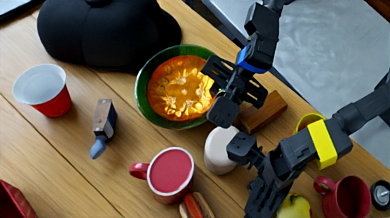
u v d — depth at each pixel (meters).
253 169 0.731
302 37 1.081
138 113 0.731
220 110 0.597
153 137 0.709
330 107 0.957
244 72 0.649
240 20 1.047
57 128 0.666
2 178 0.595
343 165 0.797
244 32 1.024
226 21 1.057
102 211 0.609
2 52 0.720
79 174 0.632
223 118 0.596
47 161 0.629
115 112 0.701
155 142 0.704
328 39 1.109
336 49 1.093
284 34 1.066
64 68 0.739
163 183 0.585
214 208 0.665
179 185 0.590
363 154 0.829
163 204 0.637
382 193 0.765
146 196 0.643
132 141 0.692
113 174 0.648
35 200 0.590
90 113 0.700
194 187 0.676
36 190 0.599
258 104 0.686
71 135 0.666
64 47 0.695
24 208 0.536
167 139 0.716
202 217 0.622
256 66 0.653
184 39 0.872
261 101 0.697
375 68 1.095
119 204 0.623
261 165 0.592
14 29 0.757
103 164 0.653
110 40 0.698
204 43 0.882
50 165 0.627
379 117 0.986
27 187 0.598
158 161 0.603
